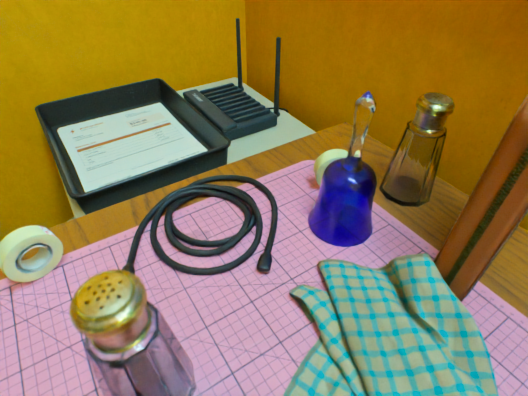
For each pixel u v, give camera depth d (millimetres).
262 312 338
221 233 416
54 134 691
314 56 705
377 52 574
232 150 661
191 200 463
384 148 562
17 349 308
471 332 300
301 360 304
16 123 719
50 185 832
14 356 304
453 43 467
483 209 275
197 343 314
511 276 376
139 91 778
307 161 529
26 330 322
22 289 354
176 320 331
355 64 623
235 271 374
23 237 334
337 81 676
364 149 559
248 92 852
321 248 400
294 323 330
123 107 775
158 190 477
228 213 441
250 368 298
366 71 608
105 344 199
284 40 768
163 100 802
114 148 651
